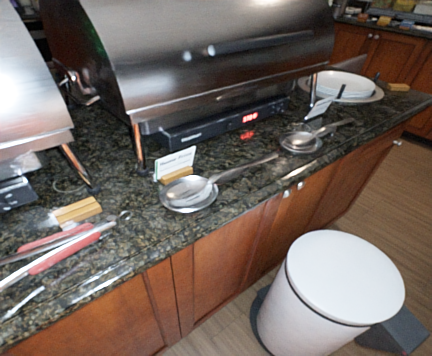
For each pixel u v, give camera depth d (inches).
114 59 17.01
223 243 27.82
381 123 32.97
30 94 14.99
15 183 18.52
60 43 23.86
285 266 31.52
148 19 18.03
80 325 20.29
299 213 38.66
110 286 16.05
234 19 21.71
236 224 26.83
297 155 26.73
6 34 14.05
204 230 19.43
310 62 28.79
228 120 28.01
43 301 14.70
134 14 17.59
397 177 80.04
